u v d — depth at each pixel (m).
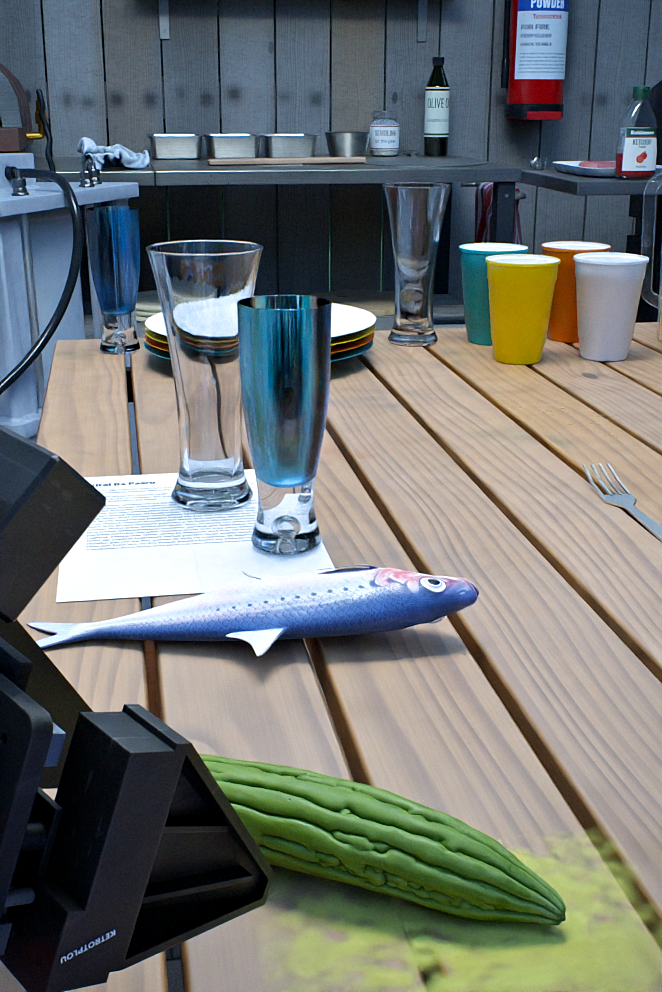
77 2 2.959
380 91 3.149
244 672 0.615
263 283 3.254
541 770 0.527
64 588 0.716
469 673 0.615
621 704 0.584
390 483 0.911
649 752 0.542
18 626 0.390
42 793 0.317
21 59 2.977
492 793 0.510
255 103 3.104
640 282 1.298
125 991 0.397
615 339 1.309
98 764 0.308
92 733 0.311
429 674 0.614
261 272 3.243
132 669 0.618
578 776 0.523
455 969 0.408
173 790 0.313
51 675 0.404
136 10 2.988
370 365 1.313
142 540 0.792
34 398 2.021
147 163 2.568
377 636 0.656
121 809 0.303
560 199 3.323
